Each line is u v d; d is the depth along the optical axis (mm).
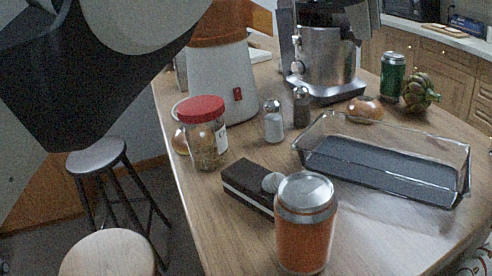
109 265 687
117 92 98
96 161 1137
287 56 802
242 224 420
